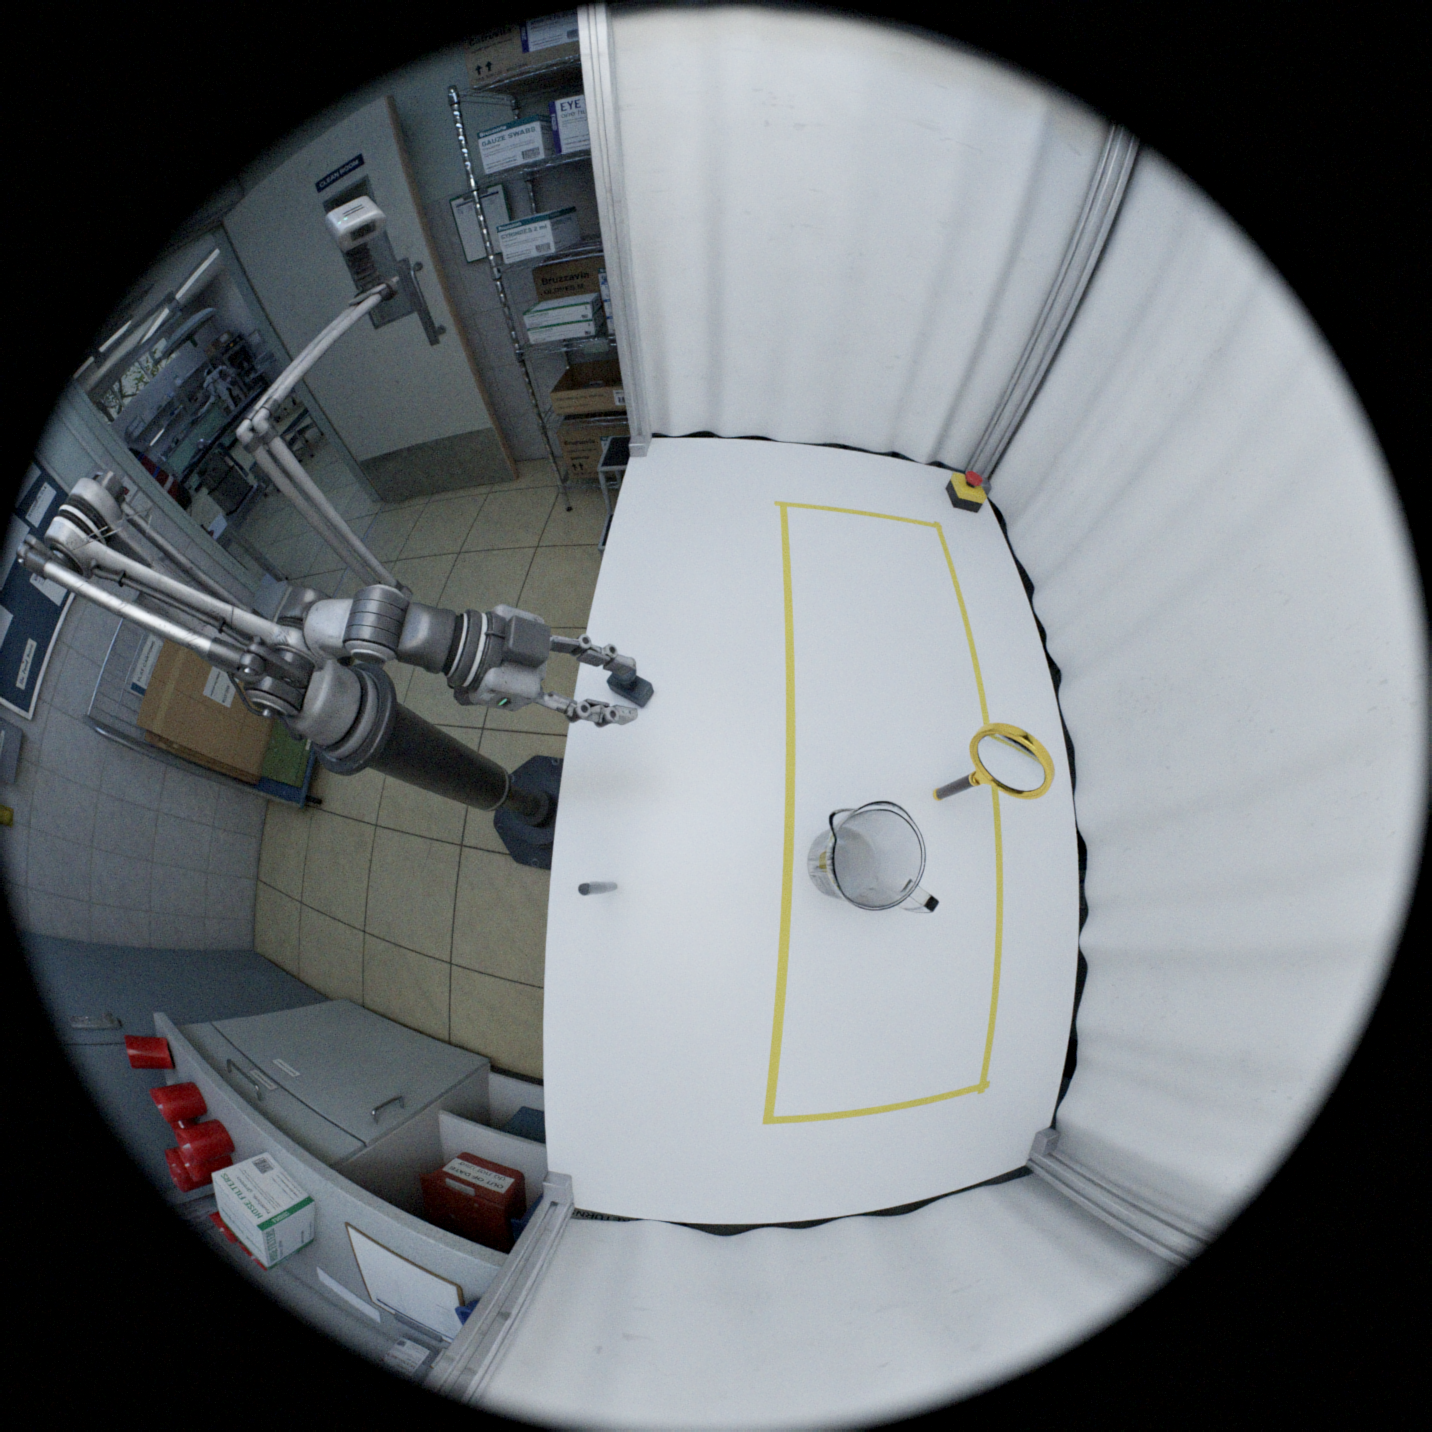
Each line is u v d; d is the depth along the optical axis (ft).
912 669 2.139
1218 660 0.939
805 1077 1.469
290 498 1.084
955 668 2.144
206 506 8.083
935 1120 1.323
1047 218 0.701
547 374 4.786
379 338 3.153
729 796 1.924
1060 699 2.066
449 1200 1.359
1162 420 0.950
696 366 2.300
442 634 0.917
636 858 1.830
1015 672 2.141
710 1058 1.514
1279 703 0.605
